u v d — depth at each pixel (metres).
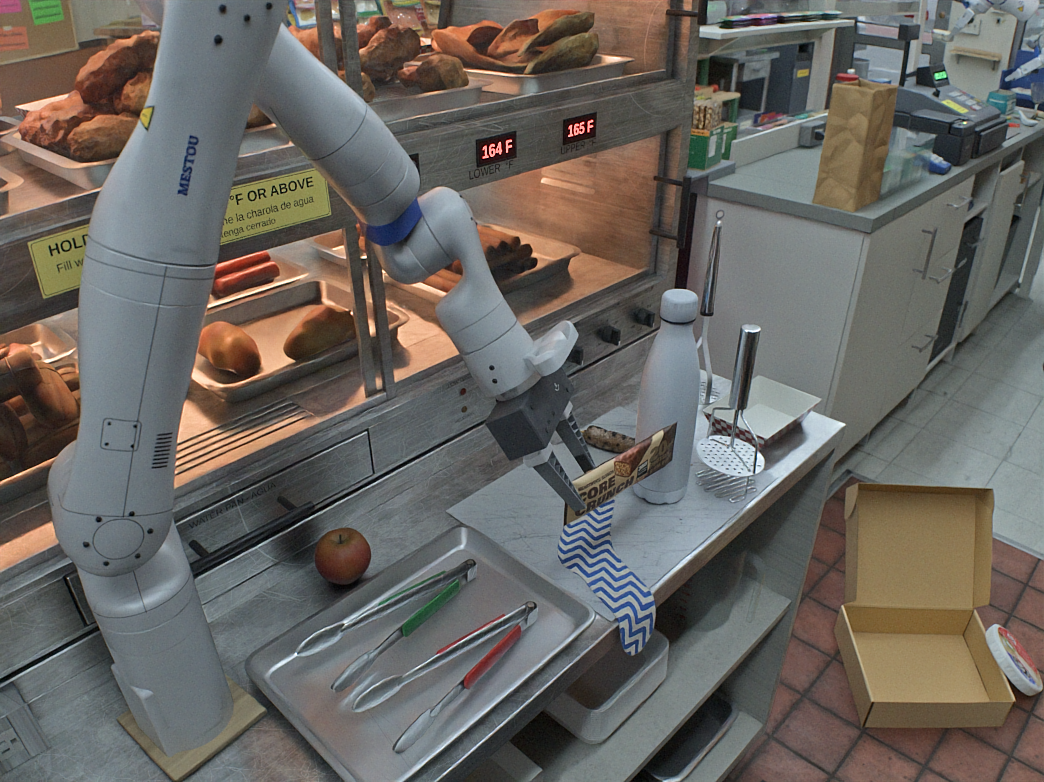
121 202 0.513
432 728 0.793
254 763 0.759
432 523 1.070
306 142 0.623
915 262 2.395
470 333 0.771
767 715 1.660
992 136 2.649
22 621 0.742
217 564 0.904
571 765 1.194
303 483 0.943
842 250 2.098
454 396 1.084
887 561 2.012
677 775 1.506
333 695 0.828
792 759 1.739
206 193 0.533
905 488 1.981
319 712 0.810
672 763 1.597
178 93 0.489
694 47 1.185
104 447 0.571
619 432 1.257
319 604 0.944
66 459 0.626
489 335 0.771
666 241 1.344
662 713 1.272
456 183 0.945
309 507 0.906
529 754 1.211
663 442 0.932
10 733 0.720
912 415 2.975
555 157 1.054
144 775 0.742
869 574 2.013
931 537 2.008
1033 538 2.349
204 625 0.735
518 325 0.794
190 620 0.706
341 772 0.725
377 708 0.814
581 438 0.891
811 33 2.959
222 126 0.518
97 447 0.570
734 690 1.698
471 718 0.775
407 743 0.767
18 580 0.735
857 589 2.012
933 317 2.795
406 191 0.683
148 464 0.594
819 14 2.801
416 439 1.061
